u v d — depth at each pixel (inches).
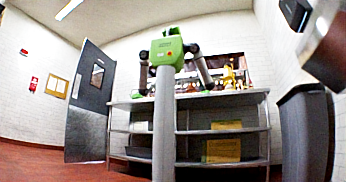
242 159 56.59
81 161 72.87
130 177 61.79
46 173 38.02
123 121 97.81
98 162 86.67
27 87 77.05
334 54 10.25
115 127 99.27
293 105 28.32
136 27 111.84
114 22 103.42
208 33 90.86
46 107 94.93
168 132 38.91
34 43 79.80
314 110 22.55
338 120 17.96
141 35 113.58
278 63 60.18
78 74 76.66
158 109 40.57
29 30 71.94
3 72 53.61
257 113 65.62
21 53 68.06
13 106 63.54
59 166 53.62
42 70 91.12
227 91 54.23
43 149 82.55
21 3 51.06
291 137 29.81
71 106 70.99
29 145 73.26
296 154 25.76
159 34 106.28
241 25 83.39
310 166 20.16
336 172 15.09
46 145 89.41
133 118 95.28
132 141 91.29
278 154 58.54
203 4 86.88
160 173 35.70
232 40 83.35
